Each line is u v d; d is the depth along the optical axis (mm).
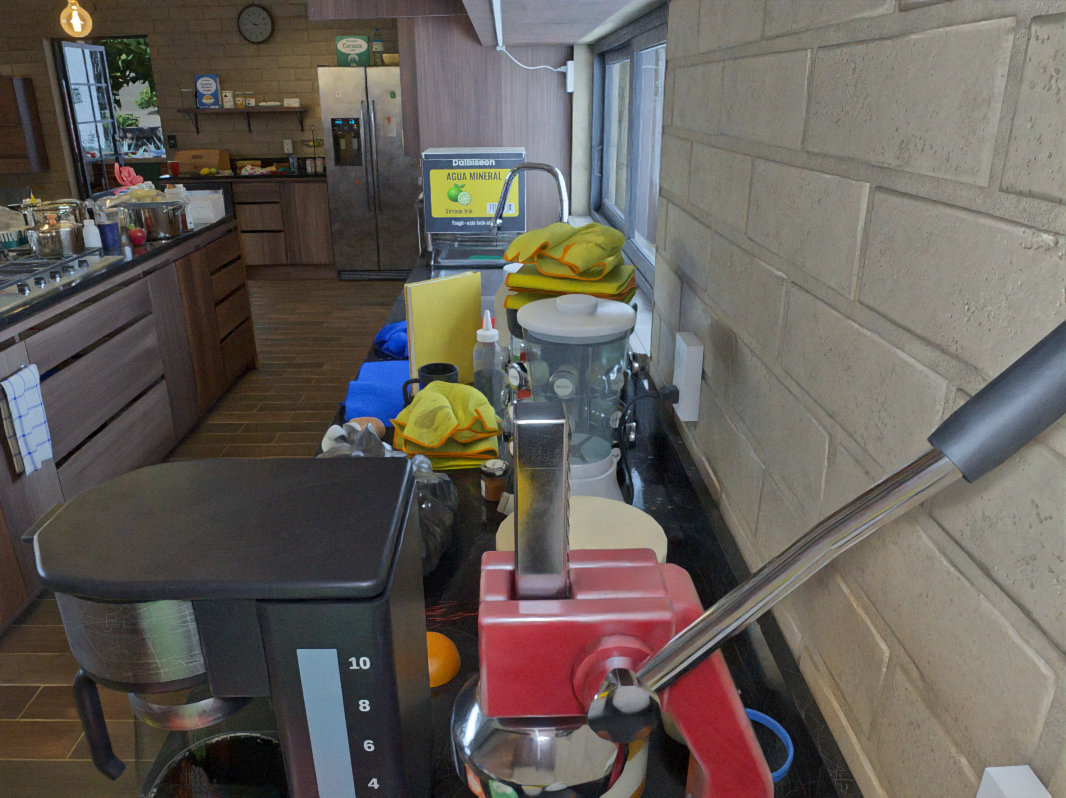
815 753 633
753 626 799
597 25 2158
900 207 528
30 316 2406
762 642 770
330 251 6745
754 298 855
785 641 759
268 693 509
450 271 2836
